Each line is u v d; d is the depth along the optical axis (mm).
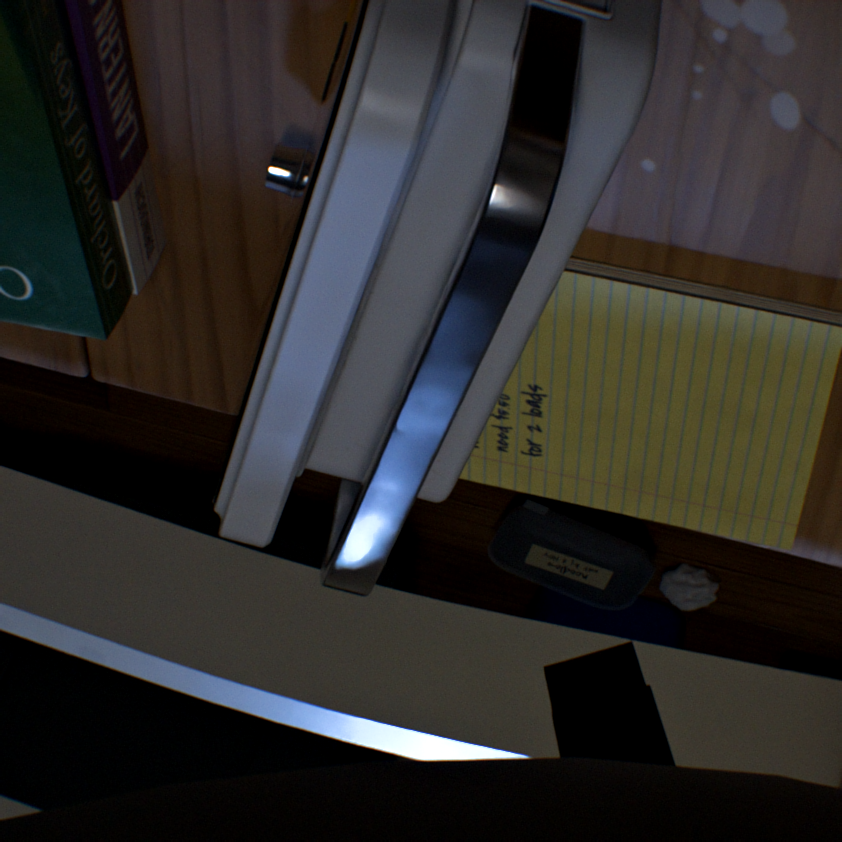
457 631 600
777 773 558
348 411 415
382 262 372
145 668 597
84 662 1746
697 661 587
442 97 330
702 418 533
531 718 577
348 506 438
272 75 484
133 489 2073
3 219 492
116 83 485
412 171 346
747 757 563
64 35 454
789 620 1908
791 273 486
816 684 578
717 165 465
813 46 427
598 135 335
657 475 559
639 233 491
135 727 1705
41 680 1732
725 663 585
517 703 581
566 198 349
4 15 431
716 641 1976
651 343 514
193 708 1720
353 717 581
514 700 582
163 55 490
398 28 310
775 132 451
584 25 330
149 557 610
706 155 463
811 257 480
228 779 50
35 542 607
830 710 571
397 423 362
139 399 1934
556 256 363
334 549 410
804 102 441
